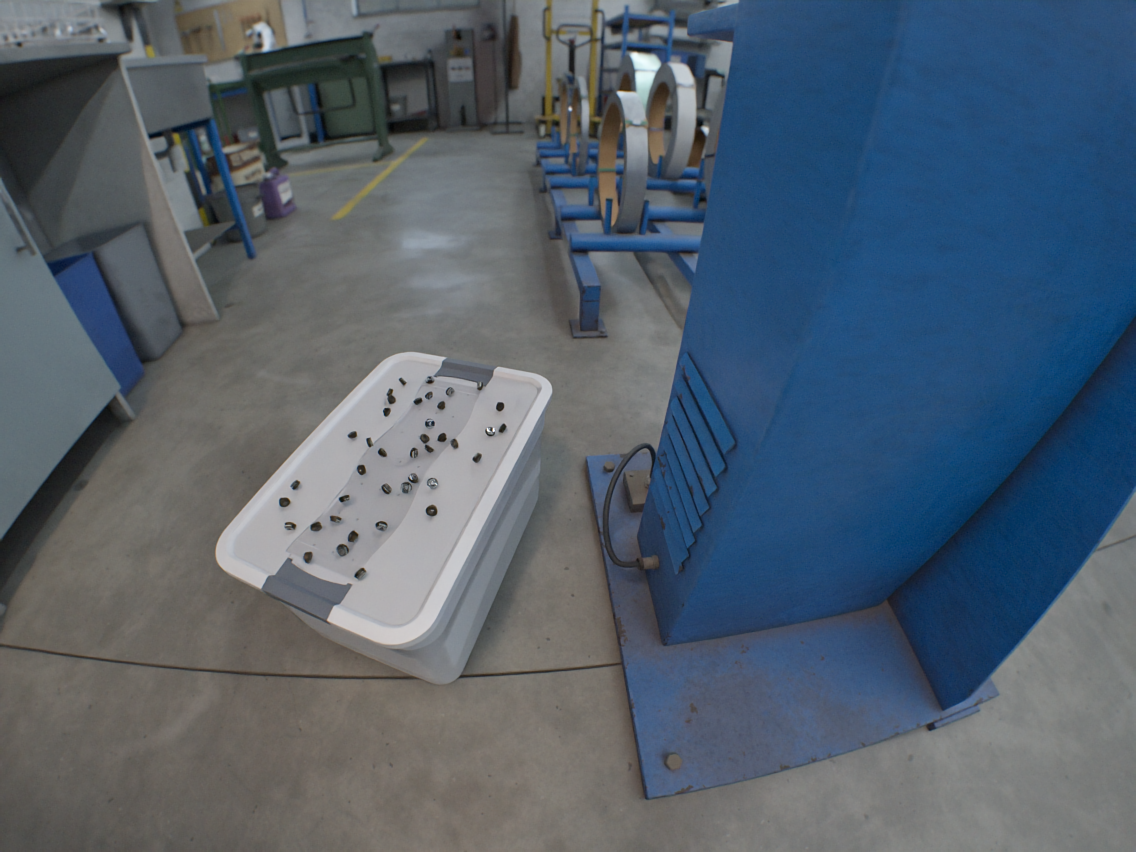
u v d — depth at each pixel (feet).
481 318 4.402
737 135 1.023
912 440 1.147
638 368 3.806
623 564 2.058
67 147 2.898
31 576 2.076
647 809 1.557
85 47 2.129
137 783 1.415
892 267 0.762
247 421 3.245
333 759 1.644
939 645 1.763
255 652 1.961
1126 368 0.965
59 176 3.045
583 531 2.598
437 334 4.175
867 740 1.642
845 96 0.626
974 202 0.666
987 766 1.514
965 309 0.840
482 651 2.064
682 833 1.481
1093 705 1.610
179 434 3.119
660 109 6.738
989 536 1.532
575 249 4.385
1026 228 0.700
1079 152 0.580
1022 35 0.455
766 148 0.905
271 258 5.898
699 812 1.538
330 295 4.861
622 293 4.867
